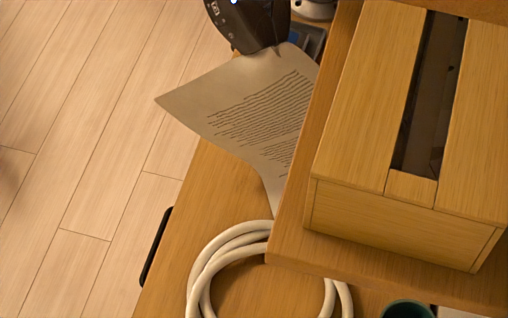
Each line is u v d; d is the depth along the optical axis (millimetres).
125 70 2101
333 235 540
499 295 516
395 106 508
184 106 854
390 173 478
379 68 527
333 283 873
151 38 2170
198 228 926
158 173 1911
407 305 783
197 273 878
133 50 2143
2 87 2065
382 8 561
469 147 490
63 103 2035
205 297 861
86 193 1876
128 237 1808
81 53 2136
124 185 1890
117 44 2156
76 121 2000
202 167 976
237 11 695
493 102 512
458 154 487
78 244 1796
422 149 551
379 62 530
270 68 752
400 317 814
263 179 963
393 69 527
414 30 548
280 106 807
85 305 1709
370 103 509
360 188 475
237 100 813
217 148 993
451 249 505
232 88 798
